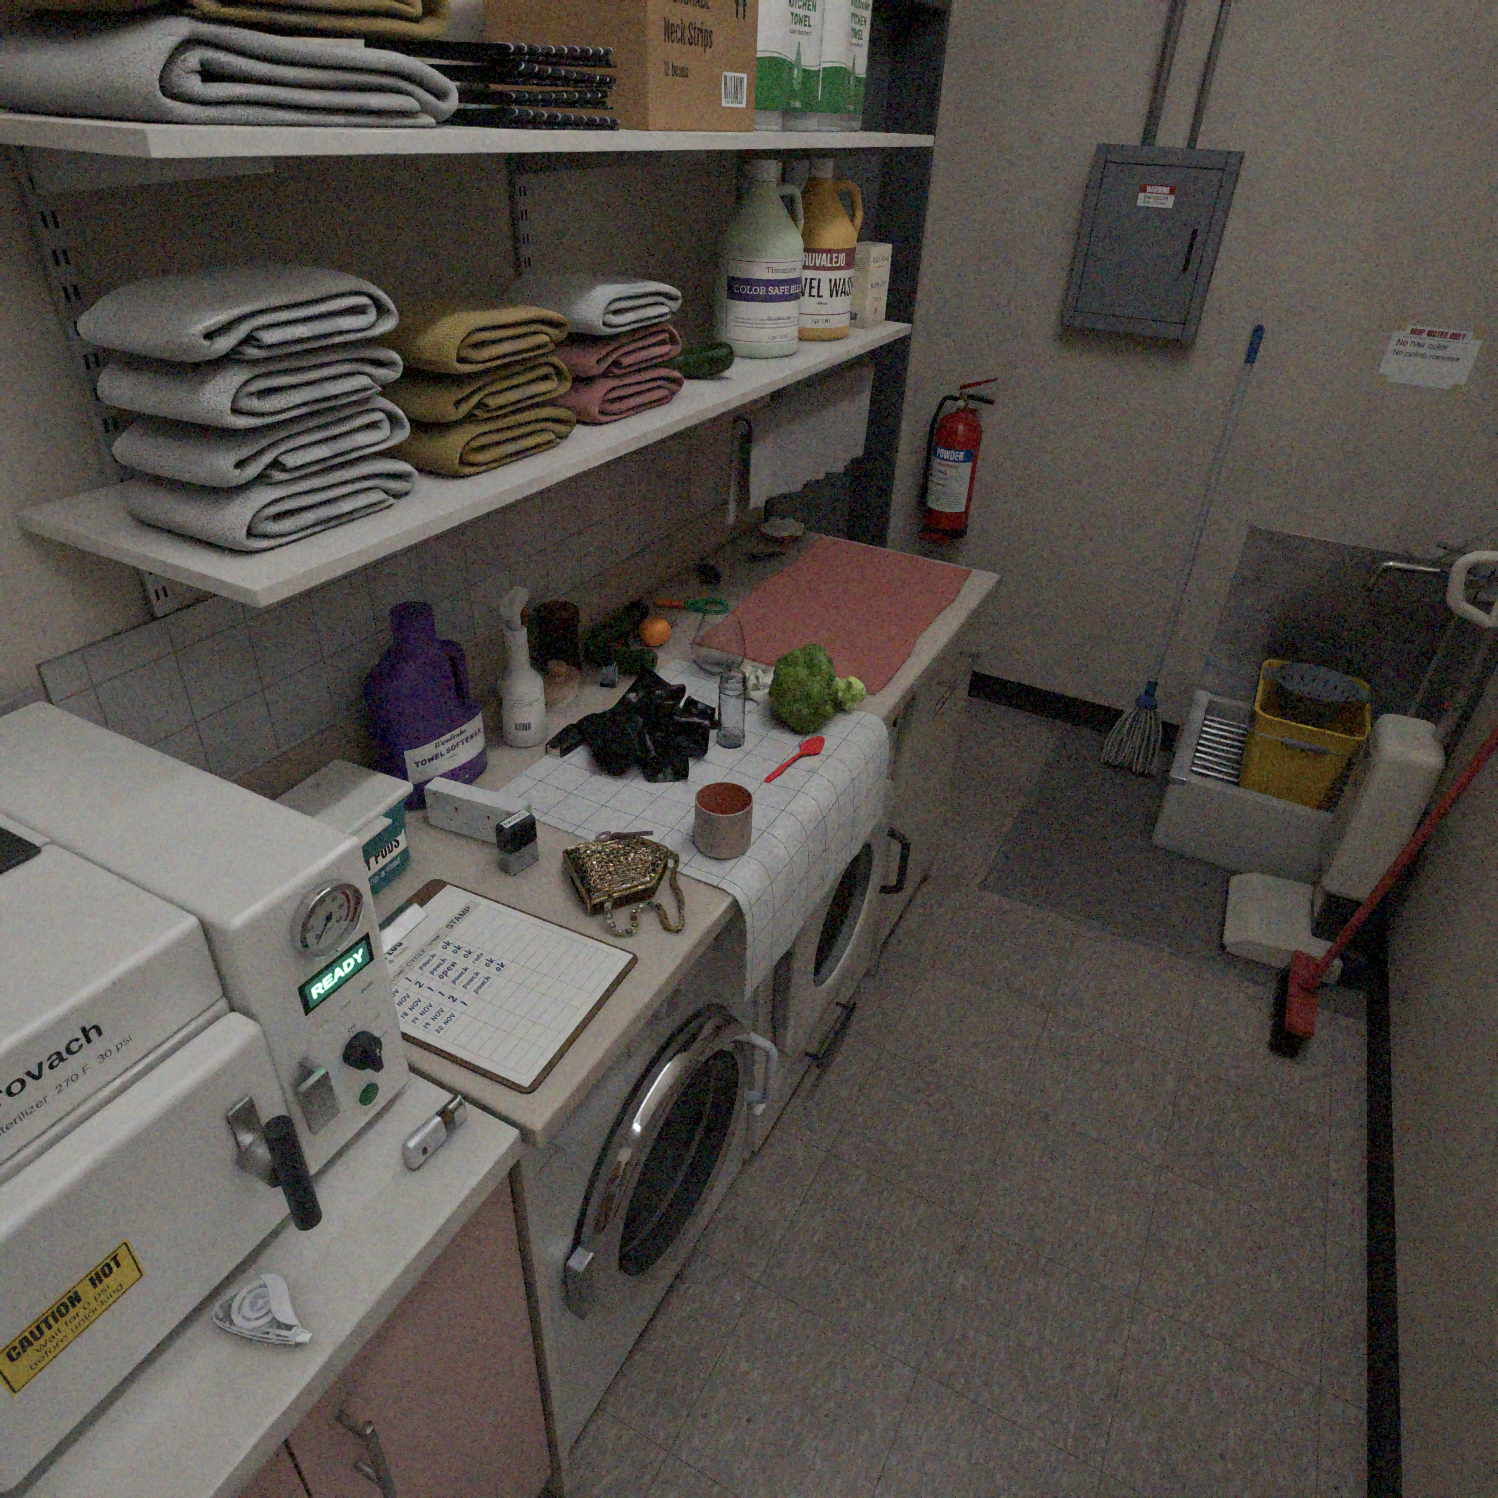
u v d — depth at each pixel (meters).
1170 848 2.917
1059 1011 2.377
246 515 0.906
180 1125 0.758
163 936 0.756
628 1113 1.336
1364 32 2.358
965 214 2.939
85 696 1.109
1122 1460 1.582
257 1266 0.886
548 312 1.187
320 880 0.836
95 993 0.713
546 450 1.234
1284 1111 2.162
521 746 1.589
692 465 2.149
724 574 2.217
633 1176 1.320
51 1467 0.752
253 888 0.804
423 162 1.319
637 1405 1.619
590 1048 1.093
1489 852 1.969
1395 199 2.470
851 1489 1.533
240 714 1.299
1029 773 3.240
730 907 1.316
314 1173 0.940
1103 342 2.923
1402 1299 1.699
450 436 1.114
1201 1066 2.256
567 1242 1.302
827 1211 1.919
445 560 1.556
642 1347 1.695
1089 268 2.773
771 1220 1.898
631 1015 1.137
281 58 0.806
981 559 3.407
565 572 1.847
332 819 1.206
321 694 1.411
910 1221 1.909
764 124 1.530
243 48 0.776
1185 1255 1.875
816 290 1.843
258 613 1.279
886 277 2.032
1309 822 2.684
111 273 1.018
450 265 1.410
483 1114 1.028
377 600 1.454
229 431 0.904
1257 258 2.657
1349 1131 2.125
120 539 0.939
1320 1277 1.850
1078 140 2.723
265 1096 0.830
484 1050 1.078
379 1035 0.966
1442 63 2.320
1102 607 3.287
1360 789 2.295
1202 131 2.587
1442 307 2.523
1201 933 2.630
